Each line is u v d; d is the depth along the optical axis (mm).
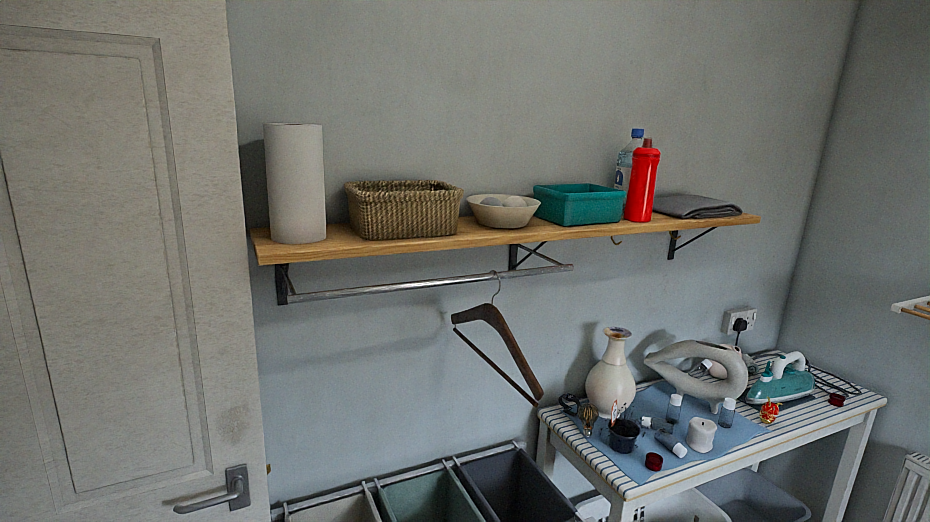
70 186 834
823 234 1968
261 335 1212
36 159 805
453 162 1299
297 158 974
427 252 1339
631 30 1418
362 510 1398
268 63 1057
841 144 1883
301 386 1292
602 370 1566
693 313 1882
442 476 1489
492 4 1227
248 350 1043
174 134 879
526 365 1053
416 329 1391
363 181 1180
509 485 1624
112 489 1001
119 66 820
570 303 1606
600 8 1357
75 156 826
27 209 817
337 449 1390
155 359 968
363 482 1418
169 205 911
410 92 1201
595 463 1397
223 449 1077
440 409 1503
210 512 1103
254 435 1101
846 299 1915
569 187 1423
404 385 1425
